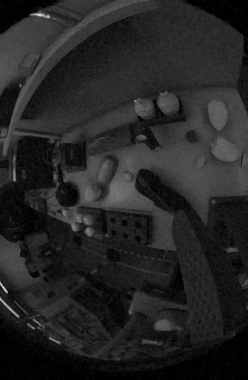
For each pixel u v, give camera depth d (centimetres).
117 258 163.0
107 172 58.2
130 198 56.5
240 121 26.8
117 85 38.4
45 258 339.5
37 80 10.9
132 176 54.6
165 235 48.2
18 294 215.8
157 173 48.8
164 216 48.2
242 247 11.0
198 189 40.2
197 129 38.1
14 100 23.2
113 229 58.6
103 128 62.4
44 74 10.3
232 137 30.4
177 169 44.3
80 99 45.1
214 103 26.8
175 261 89.7
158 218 49.7
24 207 297.1
